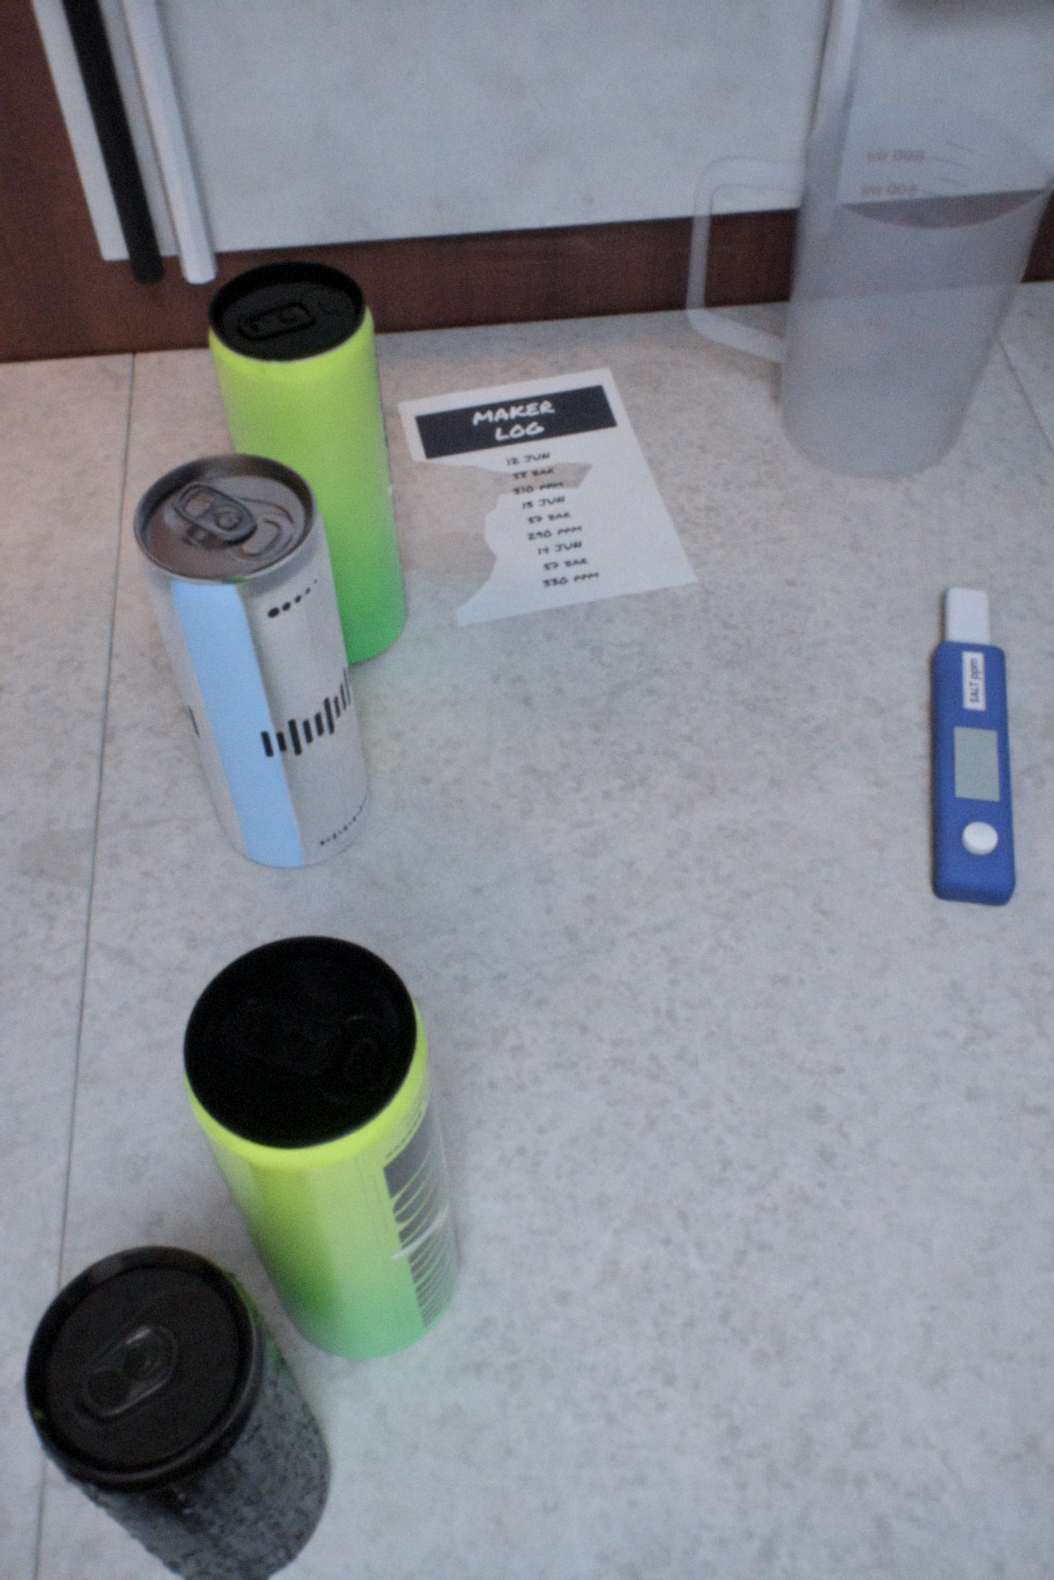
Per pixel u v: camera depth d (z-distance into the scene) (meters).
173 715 0.606
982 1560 0.417
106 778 0.587
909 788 0.578
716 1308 0.459
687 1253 0.470
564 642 0.627
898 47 0.653
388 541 0.584
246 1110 0.337
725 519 0.670
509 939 0.540
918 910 0.545
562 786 0.581
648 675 0.615
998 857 0.539
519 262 0.735
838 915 0.544
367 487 0.553
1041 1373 0.447
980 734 0.573
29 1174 0.489
